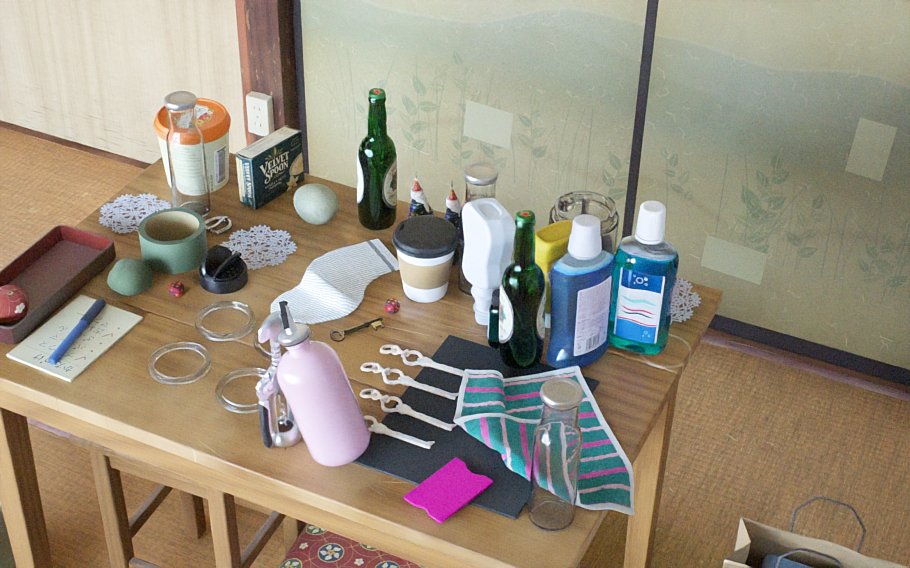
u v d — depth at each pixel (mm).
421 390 1760
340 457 1618
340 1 3008
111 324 1851
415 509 1599
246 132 3257
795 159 2702
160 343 1828
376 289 1935
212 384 1765
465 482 1624
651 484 2111
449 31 2929
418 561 1655
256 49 3106
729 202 2820
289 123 3211
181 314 1879
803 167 2704
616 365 1815
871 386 2868
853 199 2695
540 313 1748
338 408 1595
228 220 2049
